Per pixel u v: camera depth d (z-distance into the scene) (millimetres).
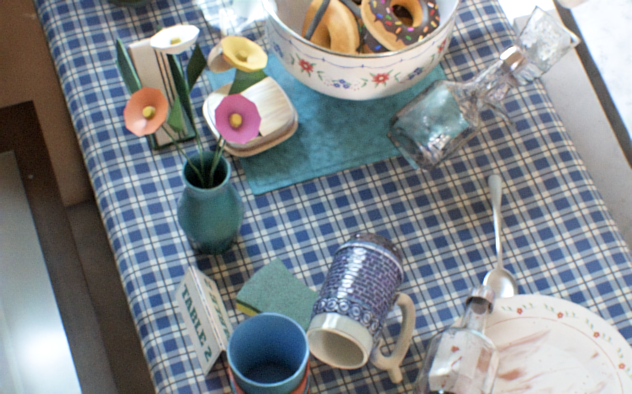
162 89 1813
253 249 1765
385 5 1766
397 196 1804
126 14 1959
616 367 1658
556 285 1736
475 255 1759
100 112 1867
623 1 2118
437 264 1753
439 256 1759
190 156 1679
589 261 1749
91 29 1940
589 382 1665
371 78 1748
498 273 1741
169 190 1808
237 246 1767
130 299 1737
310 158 1830
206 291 1688
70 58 1914
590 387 1662
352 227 1781
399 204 1798
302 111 1868
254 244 1769
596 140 2470
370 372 1678
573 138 2472
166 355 1685
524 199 1800
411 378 1673
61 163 2594
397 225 1782
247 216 1790
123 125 1858
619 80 2043
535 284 1737
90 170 1835
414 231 1777
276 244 1768
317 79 1767
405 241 1770
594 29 2091
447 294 1731
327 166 1823
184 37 1565
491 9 1954
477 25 1940
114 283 2615
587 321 1686
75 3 1964
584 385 1663
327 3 1793
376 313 1596
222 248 1744
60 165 2598
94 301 2596
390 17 1759
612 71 2051
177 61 1809
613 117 2046
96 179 1820
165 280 1737
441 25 1736
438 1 1874
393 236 1774
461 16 1950
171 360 1681
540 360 1680
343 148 1838
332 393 1664
